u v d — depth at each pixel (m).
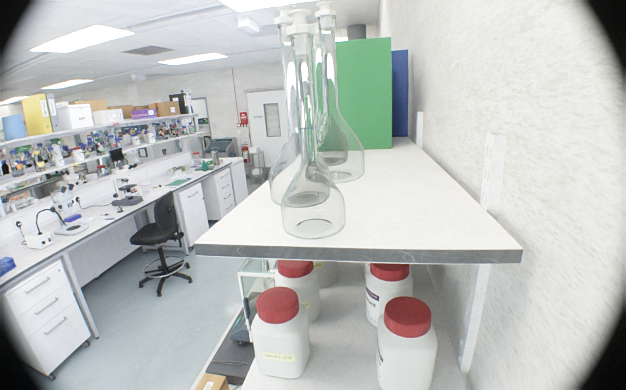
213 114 7.125
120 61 4.389
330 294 0.689
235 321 1.154
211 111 7.111
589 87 0.191
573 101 0.214
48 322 1.844
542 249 0.267
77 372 1.920
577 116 0.210
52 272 1.925
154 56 4.406
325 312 0.631
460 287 0.532
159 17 2.603
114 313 2.623
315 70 0.847
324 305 0.653
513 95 0.320
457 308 0.545
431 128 0.773
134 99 7.392
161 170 4.244
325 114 0.879
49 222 2.550
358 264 0.806
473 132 0.461
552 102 0.244
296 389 0.454
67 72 4.485
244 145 7.083
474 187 0.463
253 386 0.463
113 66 4.710
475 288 0.411
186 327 2.434
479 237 0.307
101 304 2.757
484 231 0.319
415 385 0.419
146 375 1.942
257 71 6.621
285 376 0.471
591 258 0.194
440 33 0.629
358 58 0.815
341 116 0.872
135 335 2.341
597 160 0.189
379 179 0.557
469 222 0.345
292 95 10.079
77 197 2.850
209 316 2.565
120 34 2.945
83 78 5.410
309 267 0.579
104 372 1.947
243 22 2.915
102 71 5.009
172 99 4.373
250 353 0.991
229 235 0.360
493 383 0.357
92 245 3.026
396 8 1.429
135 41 3.347
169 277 3.220
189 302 2.771
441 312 0.598
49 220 2.550
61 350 1.915
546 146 0.259
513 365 0.308
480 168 0.436
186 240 3.719
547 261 0.257
